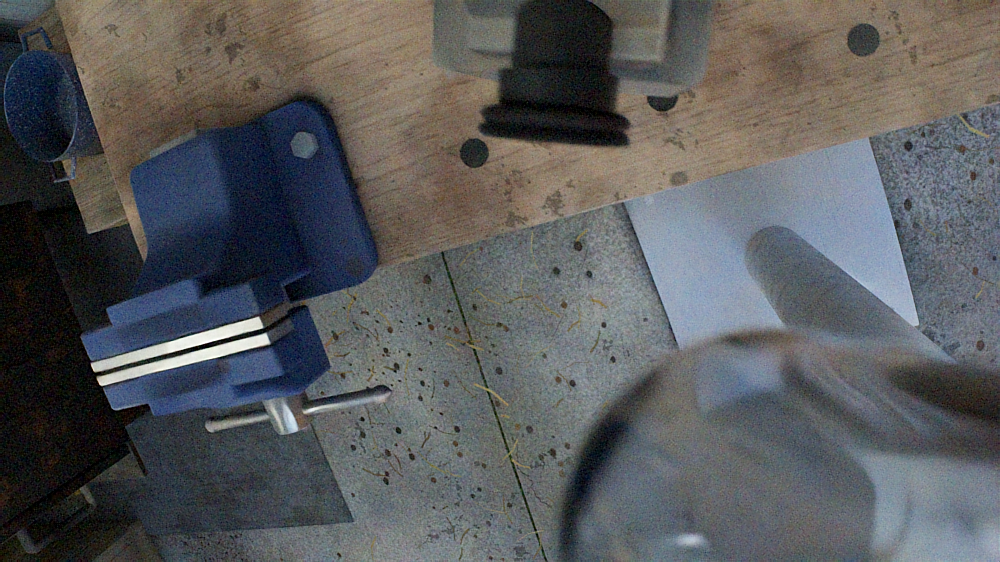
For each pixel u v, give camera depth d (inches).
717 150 13.29
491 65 5.24
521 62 4.33
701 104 13.11
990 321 43.10
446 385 56.33
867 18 11.72
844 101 12.31
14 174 62.98
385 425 59.31
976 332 43.60
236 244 13.15
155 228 14.06
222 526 69.51
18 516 41.01
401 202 15.46
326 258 15.79
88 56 16.60
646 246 47.99
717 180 45.27
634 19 4.20
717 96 12.97
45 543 43.06
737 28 12.46
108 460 49.88
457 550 61.67
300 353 12.52
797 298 31.44
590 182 14.19
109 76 16.60
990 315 42.98
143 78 16.33
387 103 14.83
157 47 15.95
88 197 39.09
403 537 62.93
